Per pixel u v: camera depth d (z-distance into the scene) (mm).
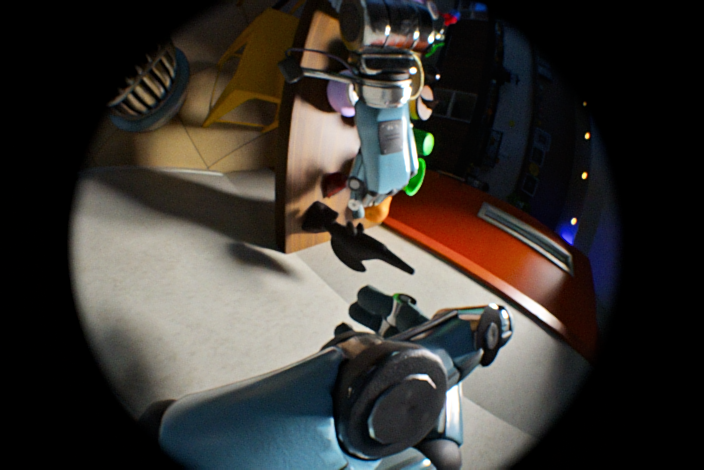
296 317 214
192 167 771
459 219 672
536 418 77
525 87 1150
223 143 841
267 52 266
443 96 1833
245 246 318
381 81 118
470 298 327
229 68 573
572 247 449
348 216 431
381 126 161
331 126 270
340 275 334
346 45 99
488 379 167
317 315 231
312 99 219
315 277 314
